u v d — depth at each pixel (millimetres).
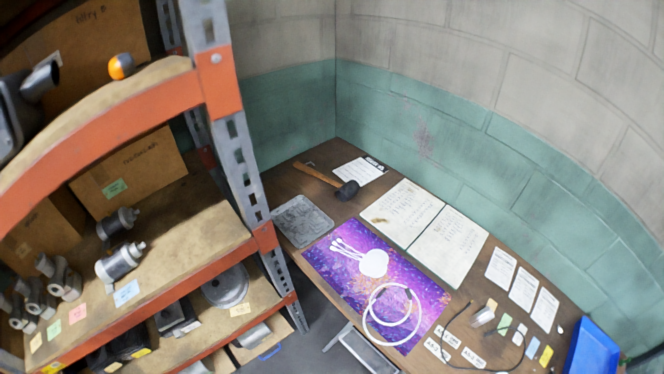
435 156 809
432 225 762
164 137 510
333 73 982
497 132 565
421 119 777
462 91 595
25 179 115
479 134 622
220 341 641
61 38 168
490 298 559
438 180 851
